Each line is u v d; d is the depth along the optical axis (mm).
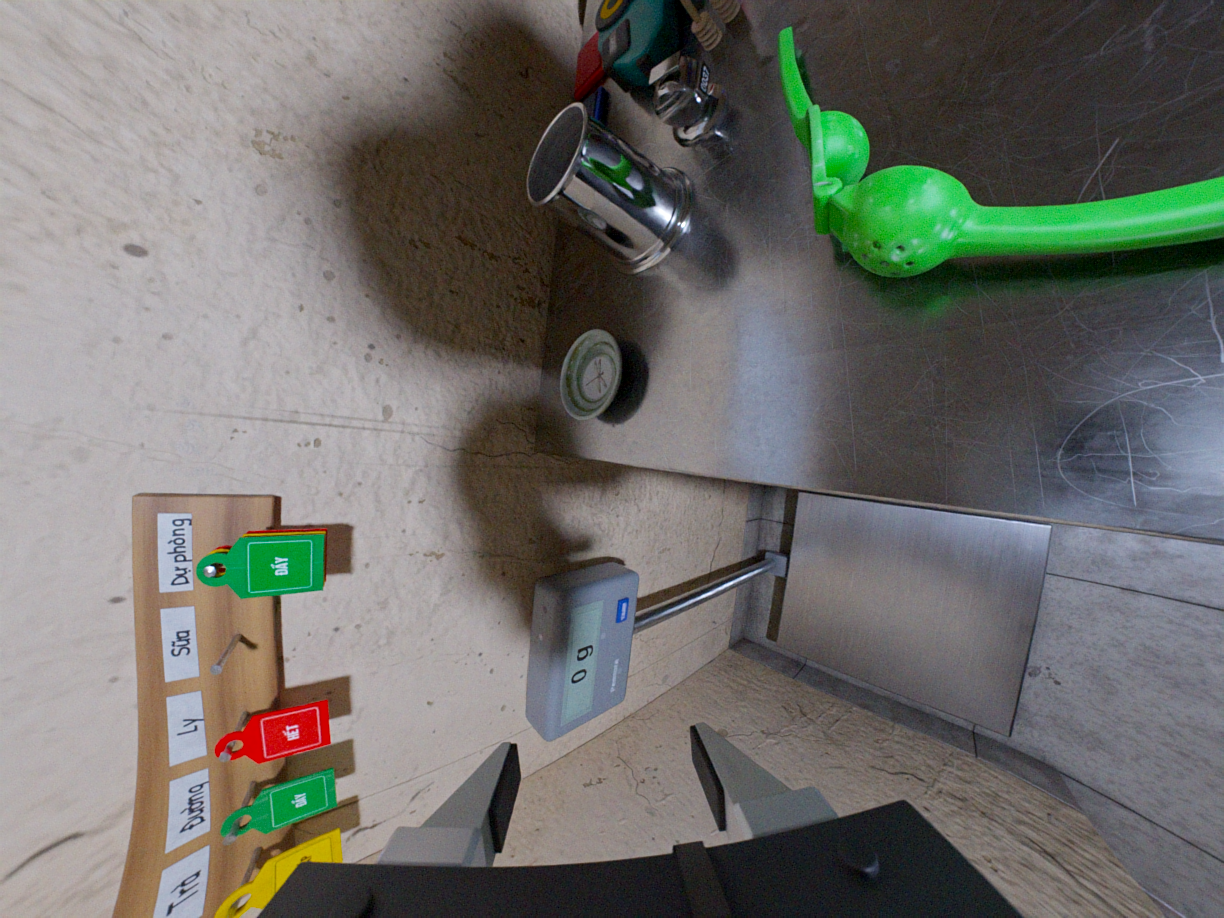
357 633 357
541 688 425
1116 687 483
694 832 441
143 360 230
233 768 264
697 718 696
